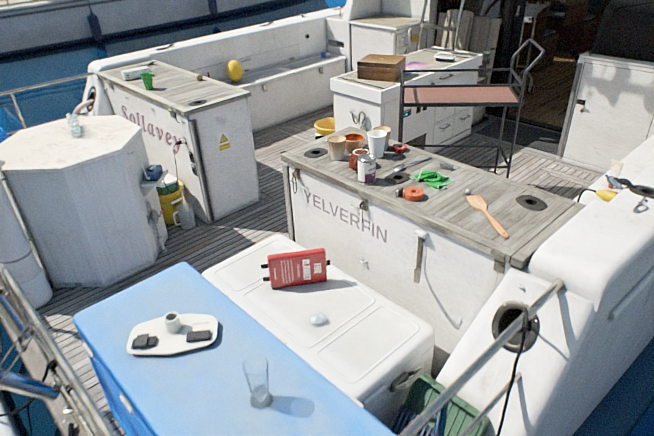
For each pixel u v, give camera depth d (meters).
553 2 6.102
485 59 4.408
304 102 5.136
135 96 3.482
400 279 2.101
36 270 2.696
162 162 3.597
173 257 3.104
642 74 3.334
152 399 1.484
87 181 2.585
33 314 1.500
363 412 1.412
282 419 1.404
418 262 1.951
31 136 2.851
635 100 3.426
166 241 3.263
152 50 4.251
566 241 1.597
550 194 1.937
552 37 6.061
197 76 3.502
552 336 1.537
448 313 1.962
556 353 1.527
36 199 2.578
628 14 3.322
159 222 3.164
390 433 1.353
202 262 3.045
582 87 3.650
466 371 1.243
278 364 1.577
